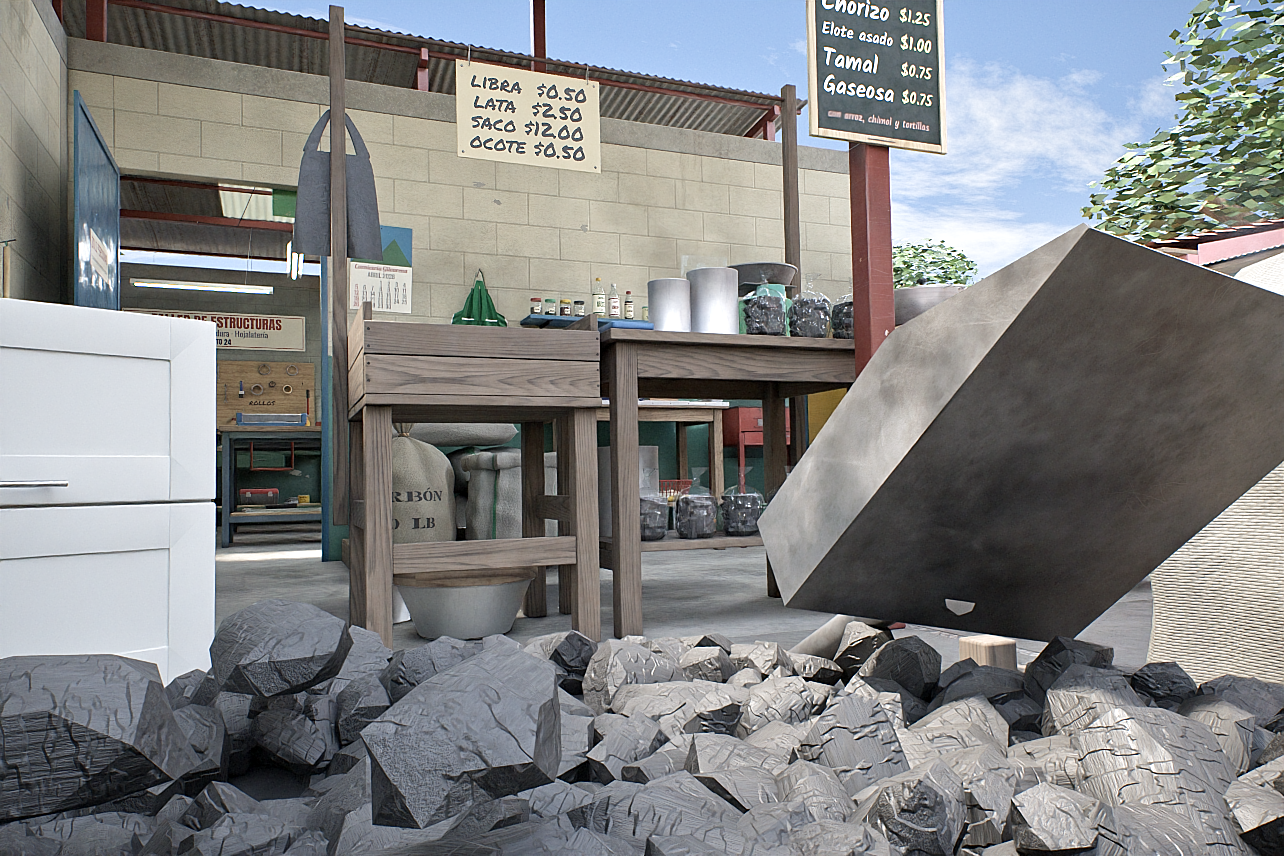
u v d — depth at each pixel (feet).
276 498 33.017
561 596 9.040
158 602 5.889
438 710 0.742
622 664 1.753
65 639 5.512
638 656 1.783
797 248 10.176
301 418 23.447
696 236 19.355
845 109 7.763
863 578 1.681
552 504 8.363
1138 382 1.423
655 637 7.541
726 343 7.845
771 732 1.339
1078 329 1.324
